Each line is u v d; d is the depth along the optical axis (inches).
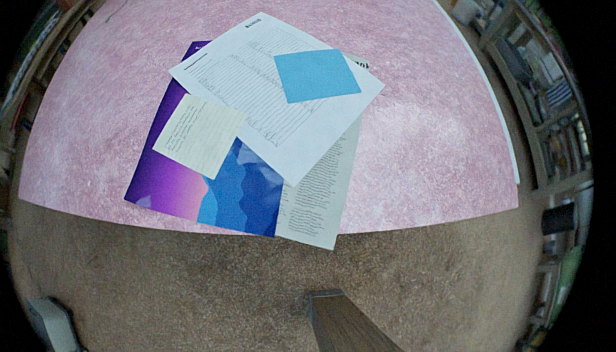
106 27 14.07
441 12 15.76
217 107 10.79
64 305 26.13
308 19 13.14
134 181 9.44
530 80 38.06
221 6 13.62
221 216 9.43
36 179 9.16
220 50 12.01
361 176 10.16
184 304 31.75
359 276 34.40
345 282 34.10
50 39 14.67
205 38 12.44
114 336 27.06
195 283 33.05
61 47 37.52
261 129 10.55
